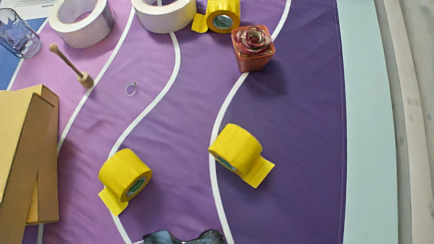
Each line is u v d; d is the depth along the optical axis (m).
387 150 0.339
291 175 0.328
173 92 0.370
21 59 0.397
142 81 0.377
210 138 0.346
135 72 0.383
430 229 0.297
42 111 0.286
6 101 0.262
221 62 0.388
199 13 0.424
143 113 0.359
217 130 0.350
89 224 0.304
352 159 0.335
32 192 0.269
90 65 0.389
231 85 0.374
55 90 0.374
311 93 0.369
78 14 0.423
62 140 0.344
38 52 0.402
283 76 0.379
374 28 0.420
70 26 0.359
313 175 0.327
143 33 0.409
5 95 0.264
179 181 0.326
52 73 0.385
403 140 0.394
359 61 0.393
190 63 0.387
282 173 0.329
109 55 0.395
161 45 0.400
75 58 0.395
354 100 0.367
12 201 0.237
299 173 0.328
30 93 0.265
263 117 0.356
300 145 0.342
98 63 0.390
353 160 0.335
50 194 0.298
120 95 0.369
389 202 0.312
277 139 0.345
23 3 0.447
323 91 0.371
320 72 0.382
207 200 0.317
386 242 0.294
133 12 0.427
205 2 0.433
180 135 0.347
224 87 0.373
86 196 0.317
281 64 0.387
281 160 0.335
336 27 0.416
